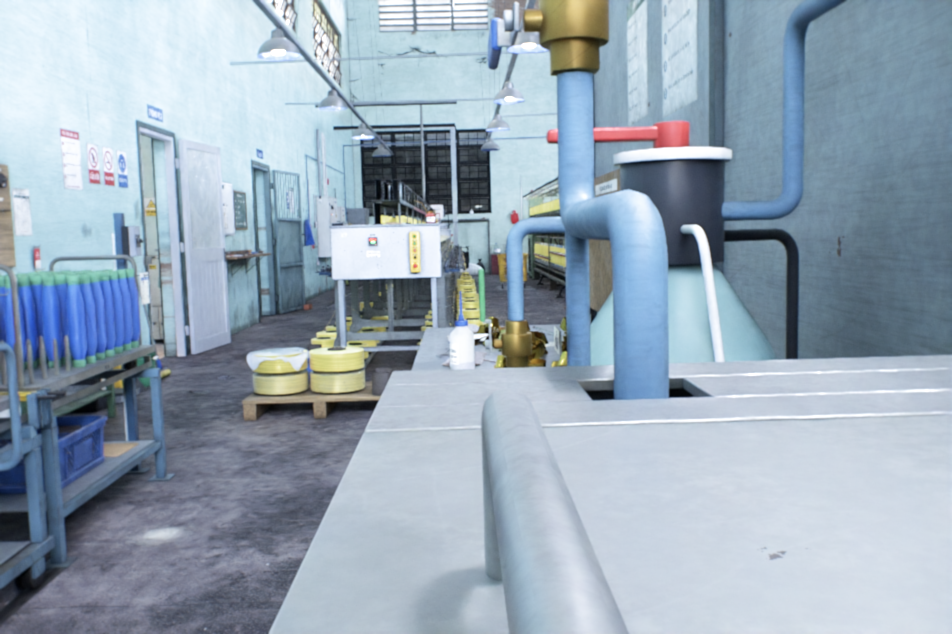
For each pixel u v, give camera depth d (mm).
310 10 16619
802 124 1003
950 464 247
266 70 12586
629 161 996
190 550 3209
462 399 362
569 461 261
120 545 3281
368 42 22393
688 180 975
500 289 16881
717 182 992
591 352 1010
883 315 1003
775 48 1316
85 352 3499
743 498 222
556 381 398
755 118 1413
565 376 411
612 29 2662
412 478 248
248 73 11484
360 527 207
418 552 190
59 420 3781
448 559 186
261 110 12189
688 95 1811
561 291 14454
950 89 854
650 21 2146
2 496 3293
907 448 266
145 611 2693
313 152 16499
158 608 2712
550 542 82
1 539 3384
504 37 589
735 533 197
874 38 1005
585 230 468
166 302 8498
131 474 4272
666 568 178
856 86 1054
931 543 187
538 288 16873
